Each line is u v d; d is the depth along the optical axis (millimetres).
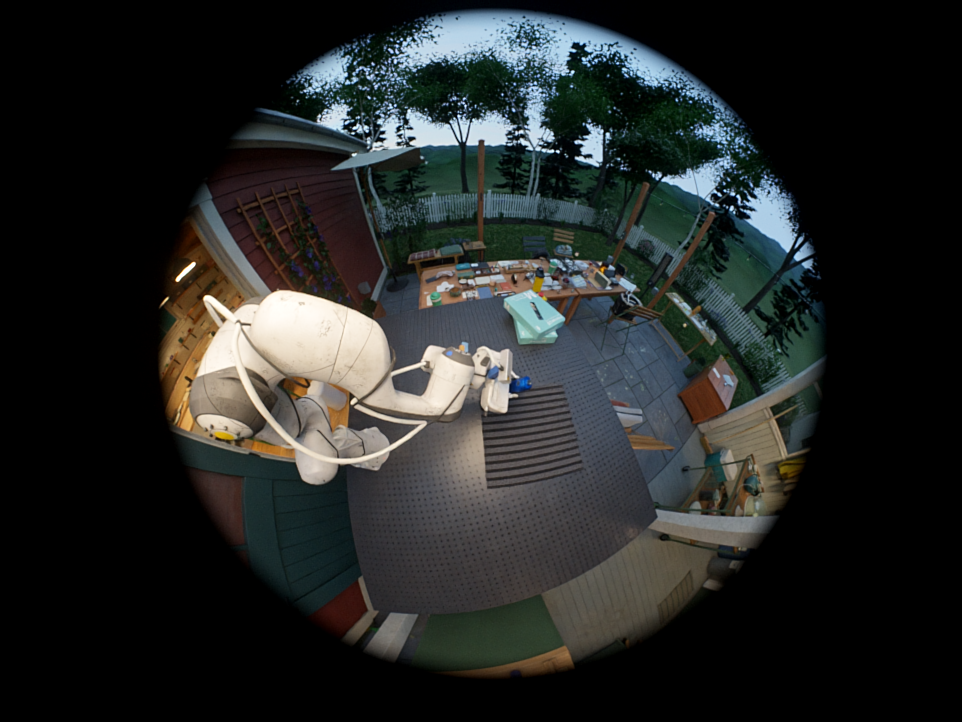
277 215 474
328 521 450
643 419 1441
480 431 637
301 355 113
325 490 578
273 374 99
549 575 269
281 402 162
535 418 662
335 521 495
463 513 430
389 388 227
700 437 1173
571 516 416
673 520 417
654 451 1202
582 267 1820
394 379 736
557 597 450
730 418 824
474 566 301
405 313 1010
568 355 866
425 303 1320
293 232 658
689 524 301
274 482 290
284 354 99
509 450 582
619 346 2085
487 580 265
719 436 944
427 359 402
